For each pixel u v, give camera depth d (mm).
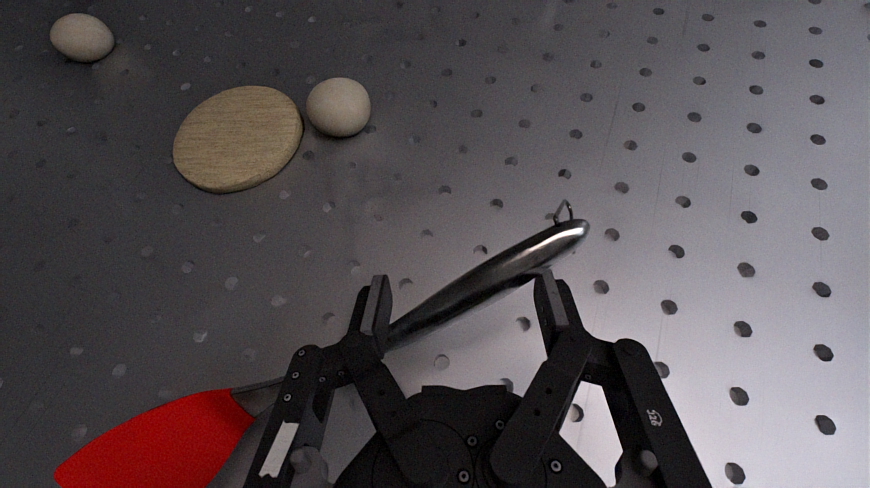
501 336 289
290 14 488
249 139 382
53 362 320
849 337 264
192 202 376
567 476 107
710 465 242
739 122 347
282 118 389
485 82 409
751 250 297
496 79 402
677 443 111
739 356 266
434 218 339
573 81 389
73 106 457
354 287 319
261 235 361
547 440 111
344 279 323
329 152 384
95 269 355
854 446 238
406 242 332
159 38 496
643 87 376
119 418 294
